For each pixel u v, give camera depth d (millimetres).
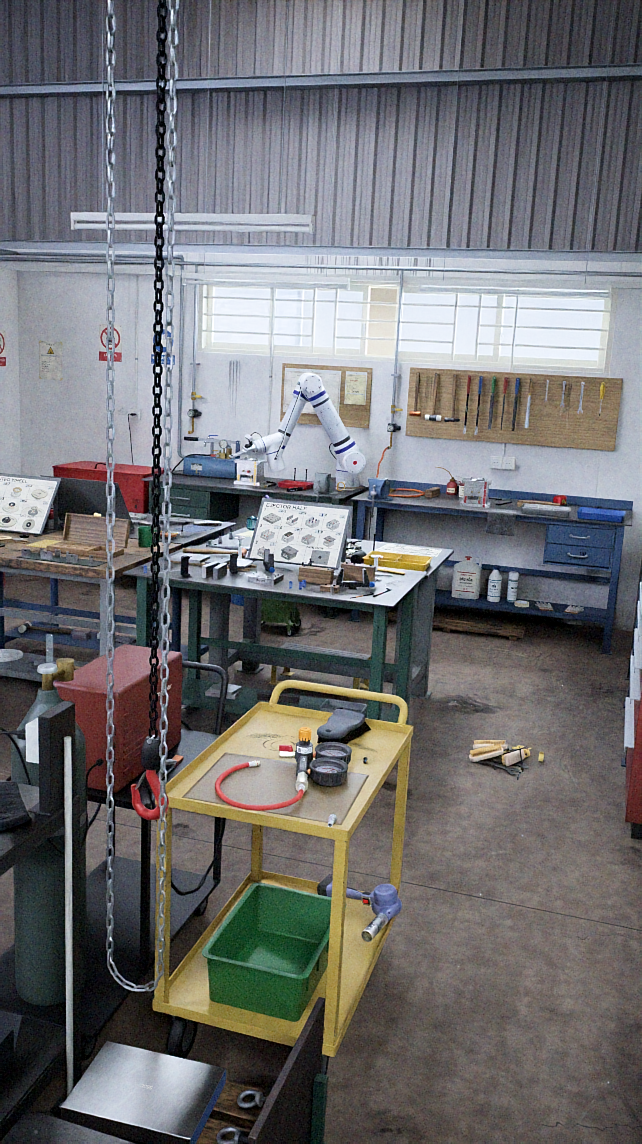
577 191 6568
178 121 7292
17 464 8040
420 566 4649
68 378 7800
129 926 2883
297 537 4607
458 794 4161
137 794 1932
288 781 2508
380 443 7149
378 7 6702
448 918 3235
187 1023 2501
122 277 7495
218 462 7239
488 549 7065
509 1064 2576
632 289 6443
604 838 3838
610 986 2922
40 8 7420
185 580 4177
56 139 7584
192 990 2555
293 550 4584
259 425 7399
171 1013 2460
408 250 6887
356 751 2721
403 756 2859
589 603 6926
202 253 7268
